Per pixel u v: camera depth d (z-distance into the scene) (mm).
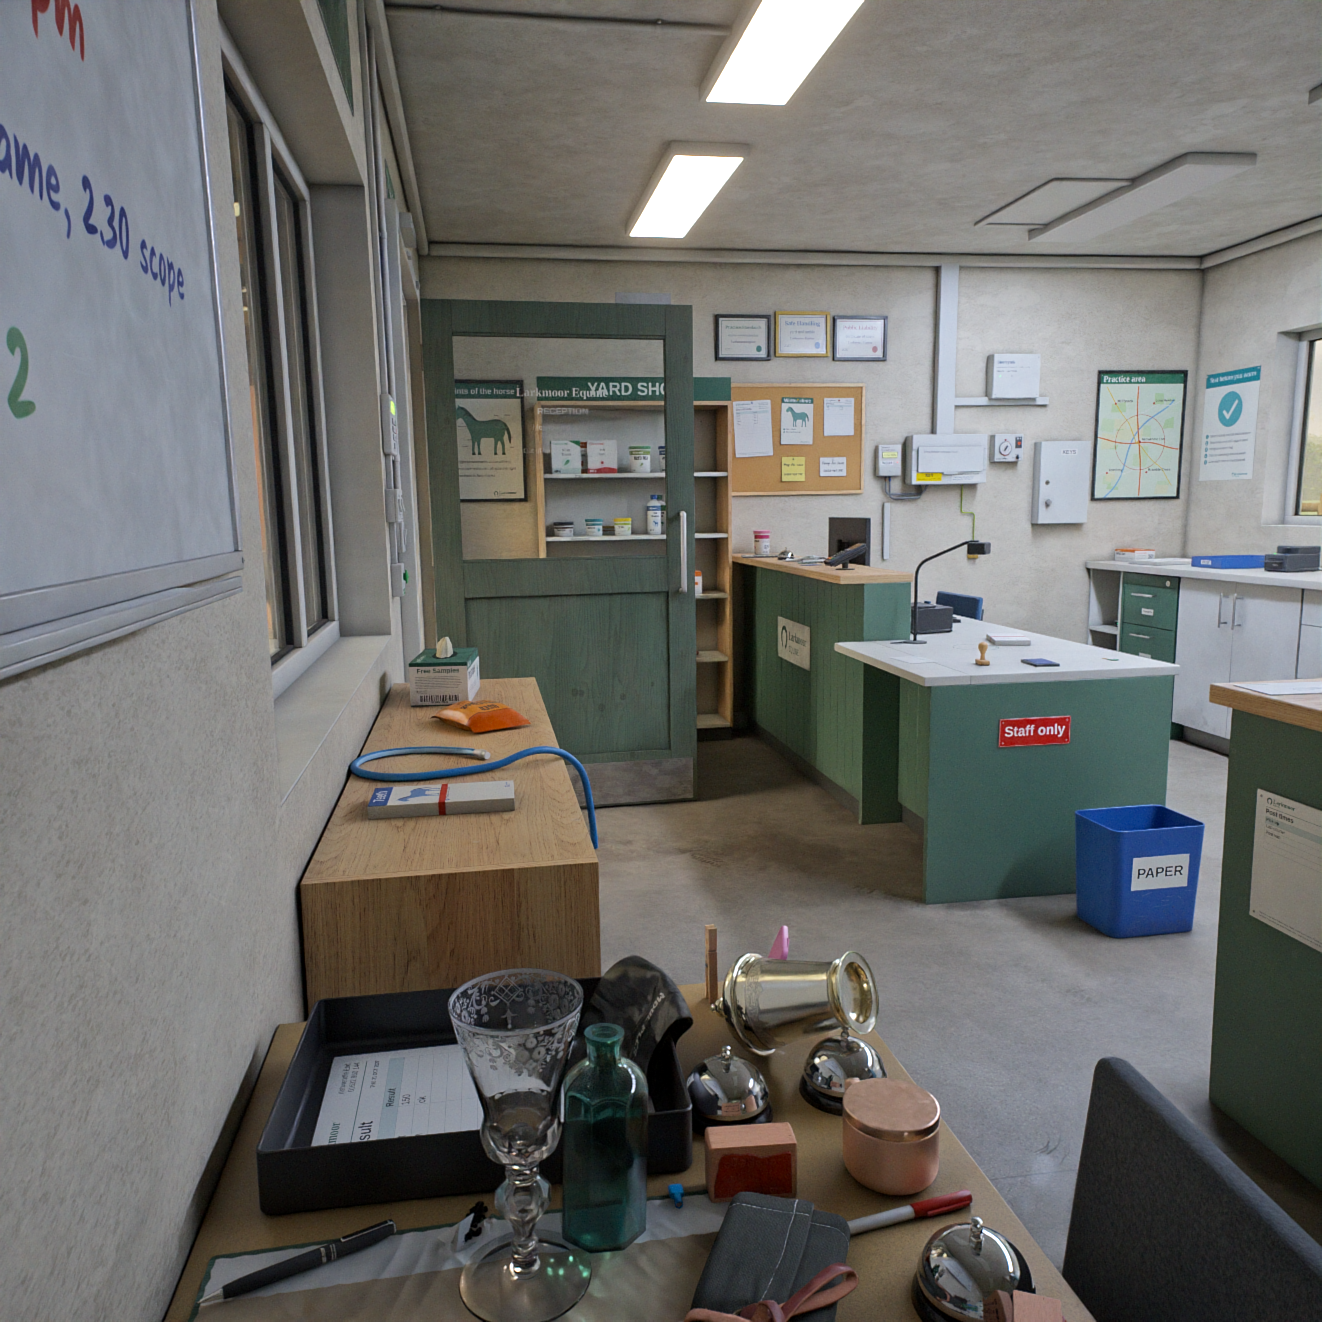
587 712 4404
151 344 745
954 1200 818
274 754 1169
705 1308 691
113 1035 652
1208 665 5245
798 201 4697
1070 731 3349
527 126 3722
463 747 1895
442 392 4089
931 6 2888
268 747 1139
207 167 917
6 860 517
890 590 4059
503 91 3410
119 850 672
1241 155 4209
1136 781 3415
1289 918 2013
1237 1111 2187
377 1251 784
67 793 594
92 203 643
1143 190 4506
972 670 3349
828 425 5808
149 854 730
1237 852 2147
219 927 908
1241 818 2131
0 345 508
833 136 3877
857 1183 851
